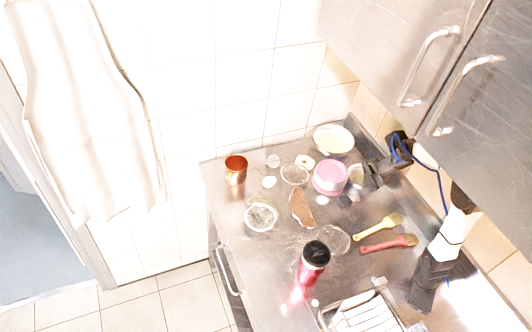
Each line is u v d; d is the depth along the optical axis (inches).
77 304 73.24
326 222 49.93
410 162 45.24
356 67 35.04
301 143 59.86
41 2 31.05
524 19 20.03
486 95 23.16
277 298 42.40
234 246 46.44
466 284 44.61
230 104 50.41
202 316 73.55
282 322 40.64
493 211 24.63
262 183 53.16
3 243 80.68
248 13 41.23
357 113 59.57
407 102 29.15
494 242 40.86
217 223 52.54
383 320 40.06
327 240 48.03
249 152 57.61
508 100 21.91
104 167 48.59
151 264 74.75
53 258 79.26
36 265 77.93
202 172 54.15
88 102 40.29
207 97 47.97
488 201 24.81
